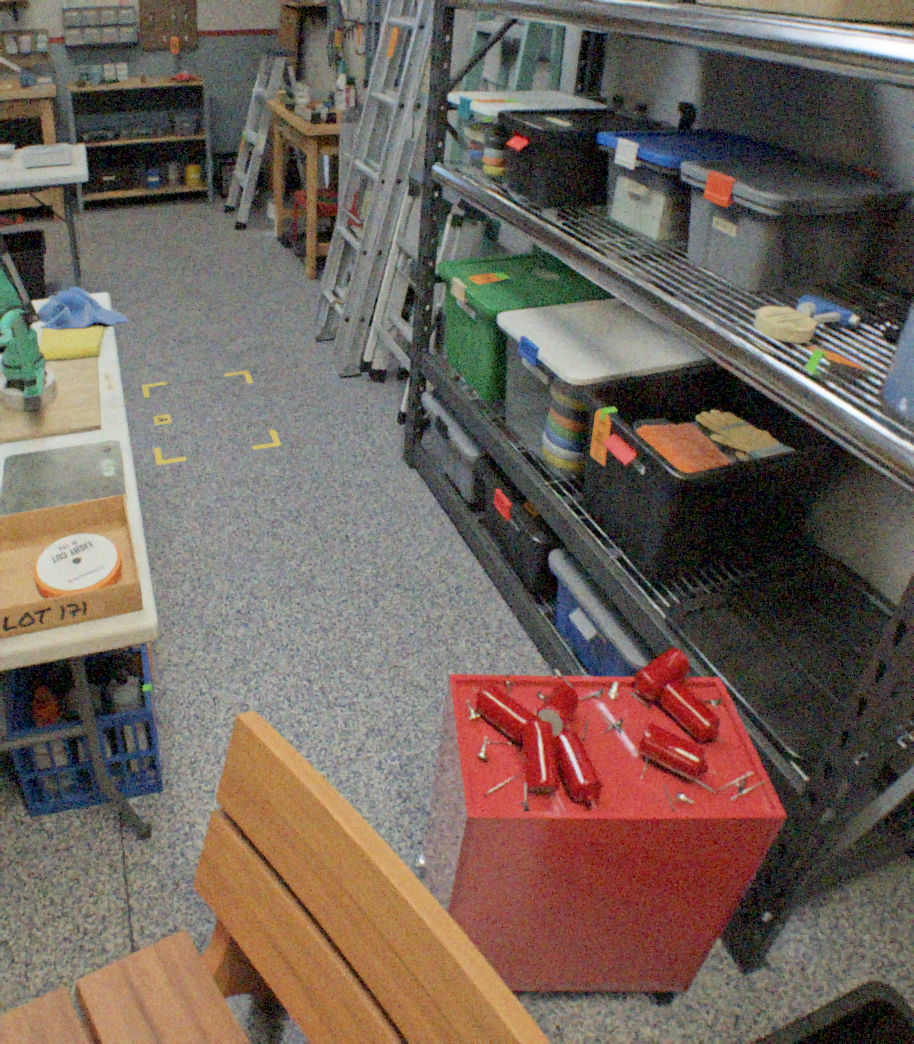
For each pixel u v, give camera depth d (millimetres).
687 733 1260
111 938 1540
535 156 1985
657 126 1971
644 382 1924
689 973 1342
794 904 1356
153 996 1156
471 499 2648
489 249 2951
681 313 1476
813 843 1550
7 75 5714
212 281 4702
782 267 1505
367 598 2417
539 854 1171
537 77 2883
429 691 2107
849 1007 1005
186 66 6068
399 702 2075
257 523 2732
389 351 3554
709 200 1573
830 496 1853
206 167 6483
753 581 1740
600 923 1264
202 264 4955
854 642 1581
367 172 3436
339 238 3745
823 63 1091
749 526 1765
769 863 1381
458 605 2390
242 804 1142
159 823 1767
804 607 1676
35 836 1728
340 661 2199
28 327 1788
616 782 1186
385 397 3502
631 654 1778
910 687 1072
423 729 2000
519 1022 793
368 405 3440
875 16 1121
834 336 1411
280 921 1093
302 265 4946
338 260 3797
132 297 4485
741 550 1810
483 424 2381
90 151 6150
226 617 2343
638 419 1958
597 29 1601
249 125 5660
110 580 1339
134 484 1628
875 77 1017
